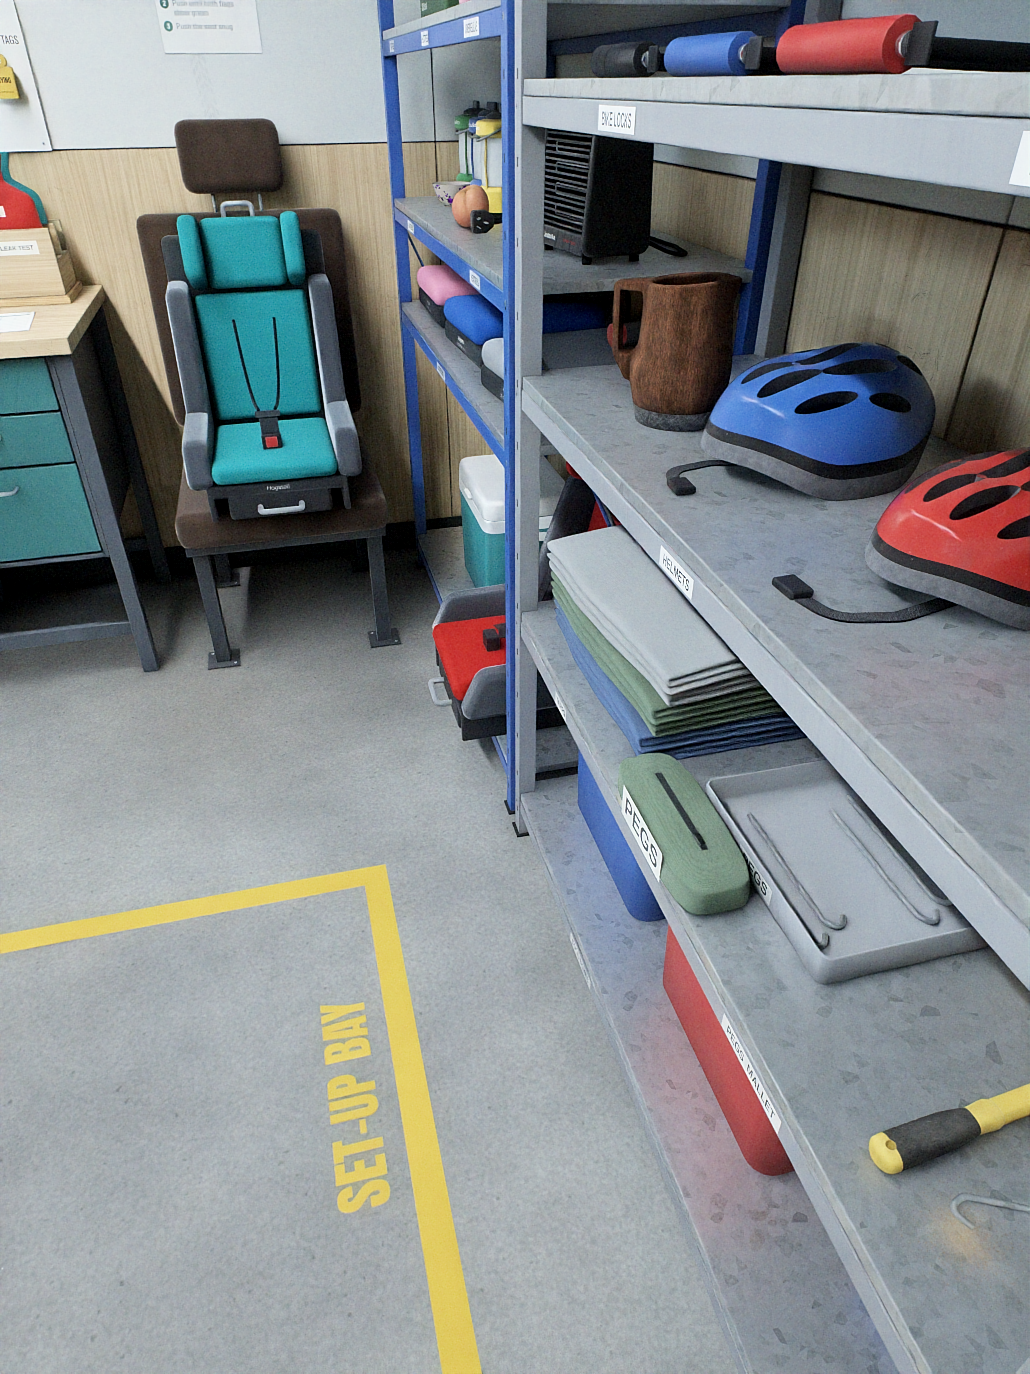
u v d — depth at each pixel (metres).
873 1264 0.721
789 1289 1.096
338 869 1.850
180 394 2.489
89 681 2.439
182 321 2.191
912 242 1.131
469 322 1.894
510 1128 1.390
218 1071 1.474
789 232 1.344
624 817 1.160
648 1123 1.291
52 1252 1.247
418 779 2.086
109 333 2.499
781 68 0.729
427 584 2.894
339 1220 1.279
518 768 1.829
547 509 2.327
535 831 1.774
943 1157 0.792
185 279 2.244
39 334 1.968
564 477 2.748
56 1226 1.275
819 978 0.937
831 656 0.701
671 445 1.108
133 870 1.851
